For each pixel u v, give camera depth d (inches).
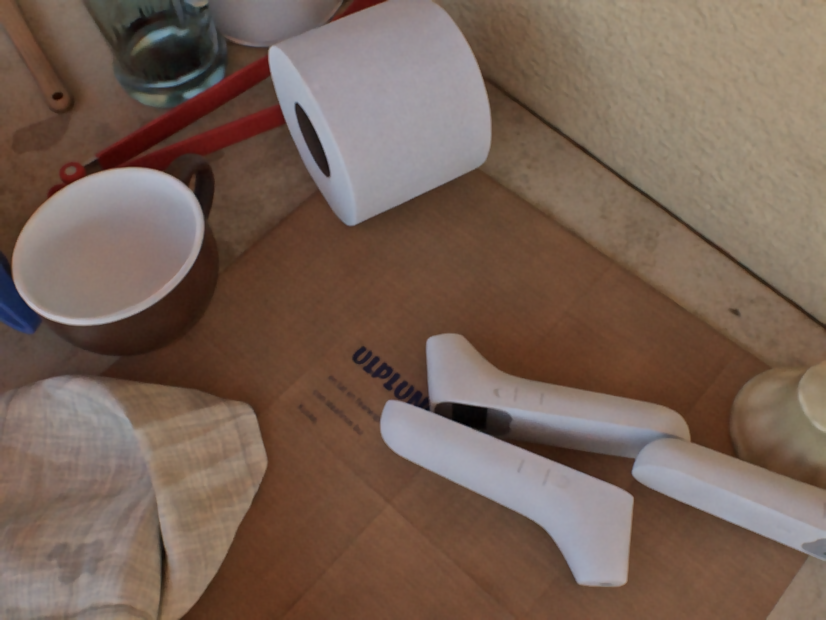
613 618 16.42
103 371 19.55
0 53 24.77
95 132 23.15
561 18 19.93
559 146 22.37
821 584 16.72
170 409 17.60
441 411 17.80
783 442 17.03
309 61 18.02
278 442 18.42
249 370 19.30
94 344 17.66
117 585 15.30
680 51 17.75
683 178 20.23
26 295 17.37
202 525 16.56
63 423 18.31
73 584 15.78
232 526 16.97
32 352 19.86
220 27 24.57
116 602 15.06
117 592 15.20
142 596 15.29
